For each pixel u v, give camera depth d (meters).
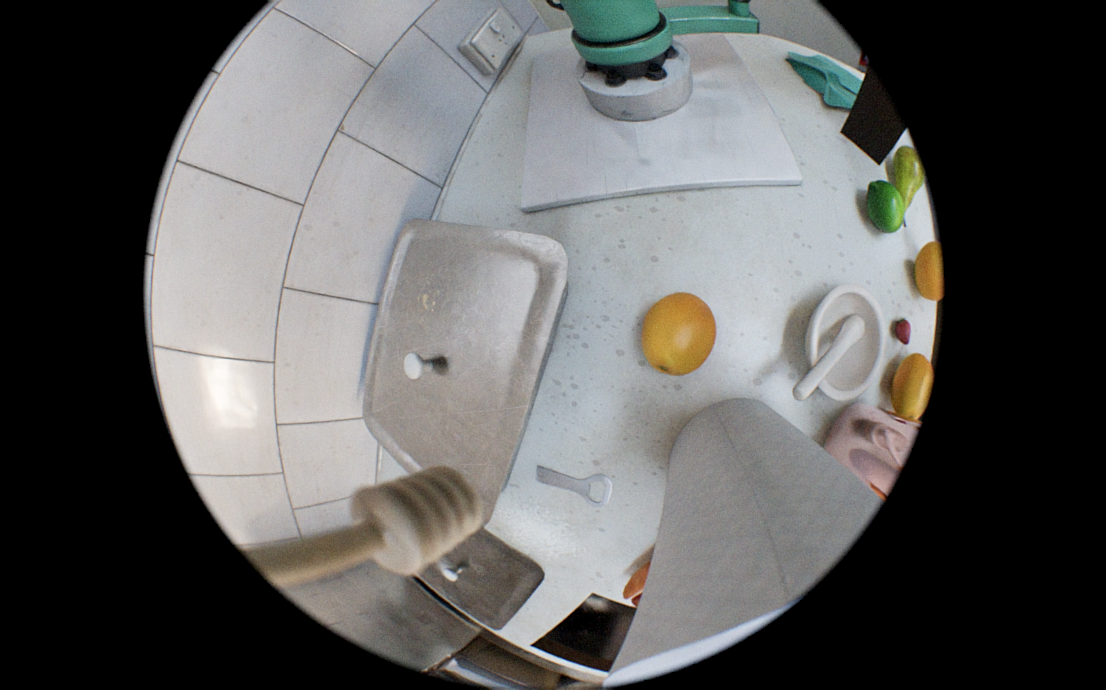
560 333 0.294
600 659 0.165
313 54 0.156
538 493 0.272
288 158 0.197
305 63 0.155
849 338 0.126
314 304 0.280
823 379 0.133
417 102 0.317
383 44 0.226
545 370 0.295
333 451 0.322
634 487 0.229
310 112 0.196
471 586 0.282
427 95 0.325
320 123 0.214
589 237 0.297
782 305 0.196
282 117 0.167
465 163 0.413
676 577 0.051
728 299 0.223
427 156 0.370
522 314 0.246
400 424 0.303
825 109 0.166
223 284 0.159
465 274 0.284
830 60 0.137
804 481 0.053
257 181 0.171
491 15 0.310
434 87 0.328
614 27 0.168
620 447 0.245
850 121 0.129
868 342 0.122
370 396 0.340
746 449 0.103
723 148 0.225
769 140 0.200
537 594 0.236
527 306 0.245
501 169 0.373
